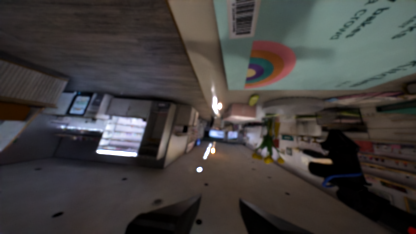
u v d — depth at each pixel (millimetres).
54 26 815
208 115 5330
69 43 989
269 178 2758
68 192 1614
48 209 1293
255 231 84
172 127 3040
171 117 2948
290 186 2418
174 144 3319
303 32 108
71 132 3100
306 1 83
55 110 2652
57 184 1781
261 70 179
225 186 2177
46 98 1580
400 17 88
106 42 936
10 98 1310
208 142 9132
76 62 1317
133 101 2836
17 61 1323
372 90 223
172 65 1204
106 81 1873
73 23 775
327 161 2296
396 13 86
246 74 196
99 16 706
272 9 91
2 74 1247
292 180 2756
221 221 1333
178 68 1255
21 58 1335
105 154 2922
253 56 148
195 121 3928
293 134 2747
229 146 7837
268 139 666
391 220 228
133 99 2915
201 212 1449
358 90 228
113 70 1443
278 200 1861
